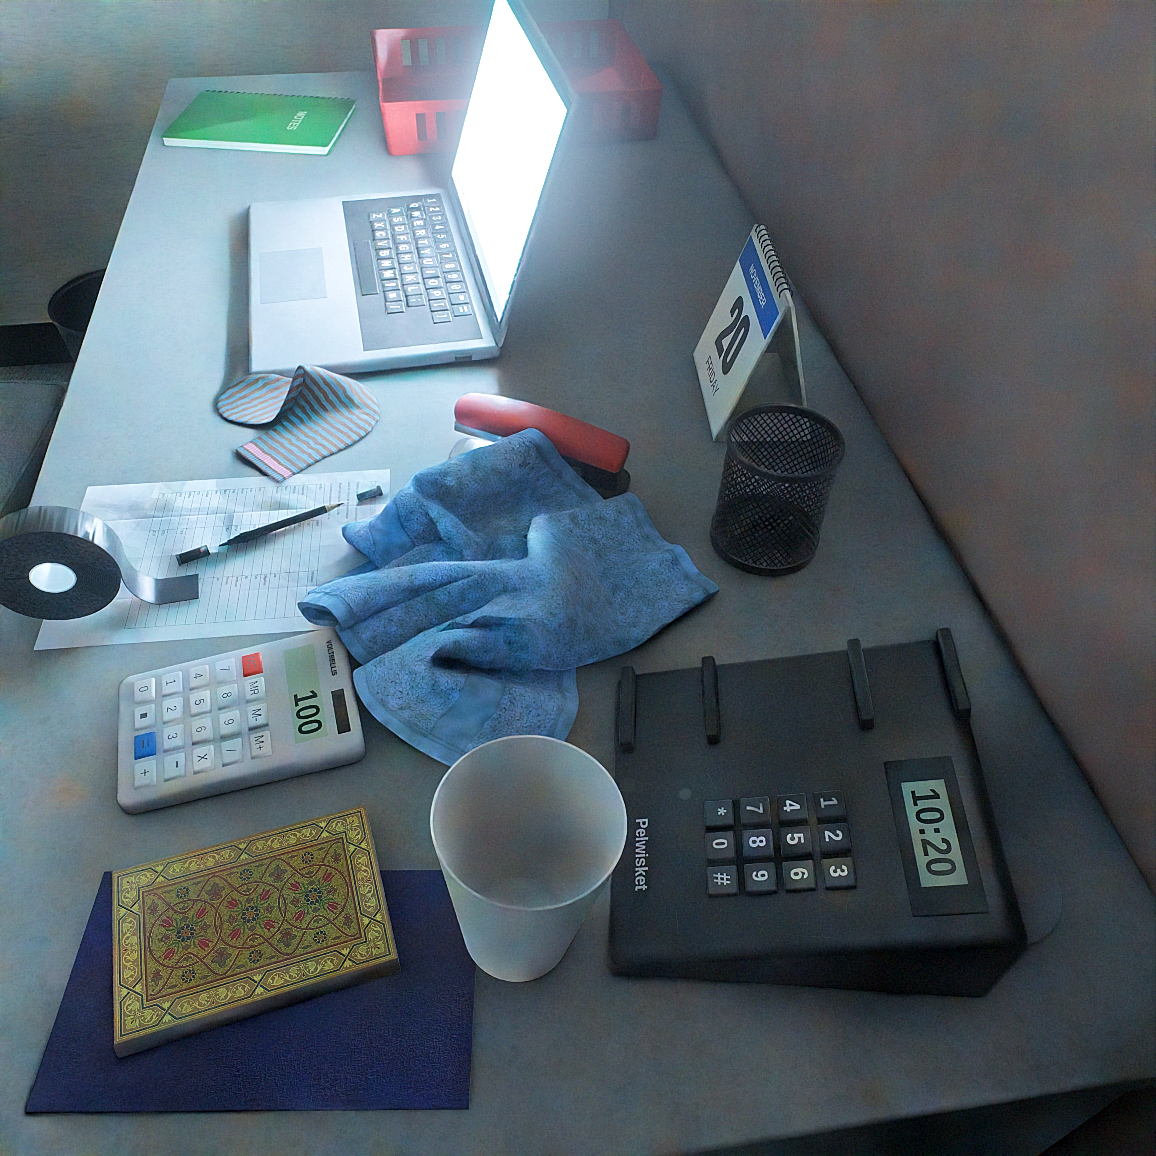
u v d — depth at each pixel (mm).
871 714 556
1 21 1675
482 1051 496
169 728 607
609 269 1029
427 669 600
